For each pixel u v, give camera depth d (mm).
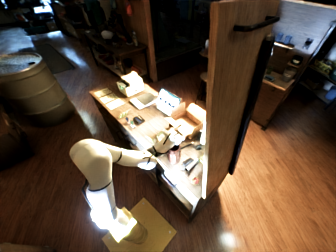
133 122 1214
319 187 1895
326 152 2273
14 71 1731
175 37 3970
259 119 2476
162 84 3239
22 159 1891
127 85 1450
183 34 5523
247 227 1558
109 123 1689
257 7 375
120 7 2667
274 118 2719
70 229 1458
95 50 3999
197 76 3555
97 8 2723
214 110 462
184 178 981
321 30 1467
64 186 1721
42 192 1664
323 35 1476
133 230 988
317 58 3303
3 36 4433
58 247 1365
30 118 2127
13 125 1912
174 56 3231
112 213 669
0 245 905
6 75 1660
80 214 1547
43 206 1575
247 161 2086
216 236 1491
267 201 1744
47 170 1833
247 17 363
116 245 1389
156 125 1278
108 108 1383
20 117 2375
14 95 1827
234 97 526
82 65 3577
